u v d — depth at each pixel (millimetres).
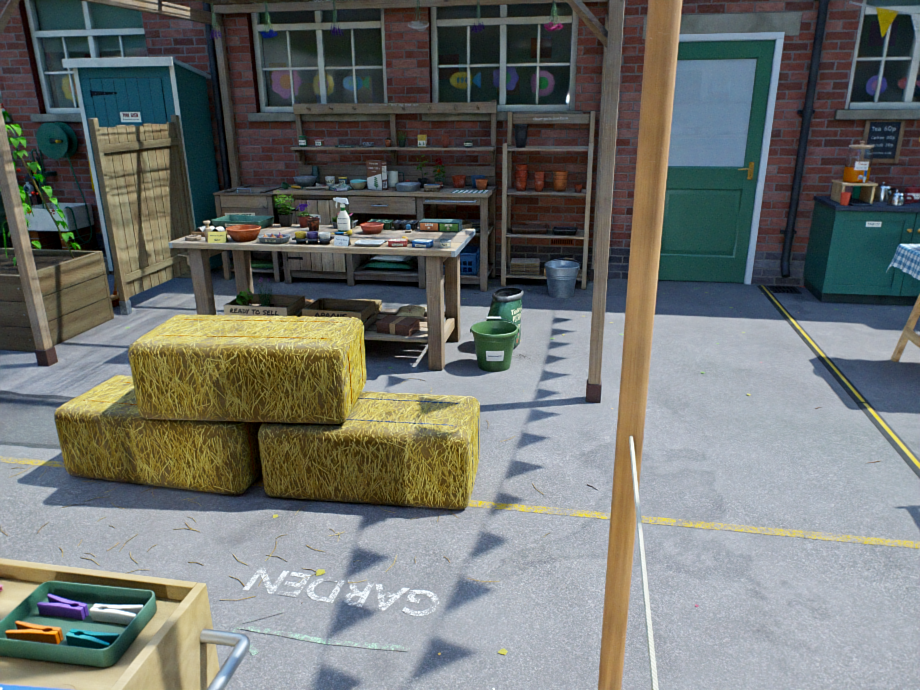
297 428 2874
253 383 2815
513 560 2585
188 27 6488
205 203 6658
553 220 6462
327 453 2866
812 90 5647
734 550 2630
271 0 6096
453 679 2058
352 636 2226
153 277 5929
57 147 6907
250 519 2851
